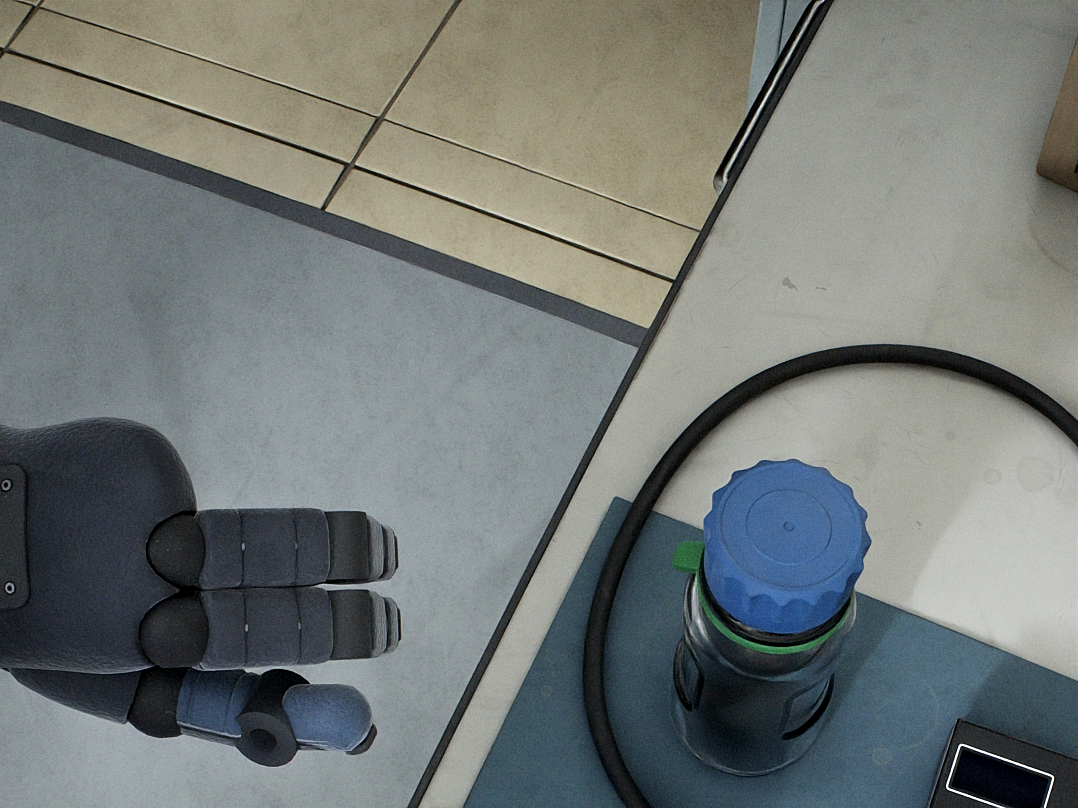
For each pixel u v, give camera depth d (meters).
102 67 1.941
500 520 1.803
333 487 1.798
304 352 1.844
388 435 1.822
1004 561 0.818
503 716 0.773
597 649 0.776
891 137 0.889
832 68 0.900
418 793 0.759
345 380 1.838
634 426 0.823
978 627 0.807
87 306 1.840
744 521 0.649
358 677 1.737
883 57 0.905
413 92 1.962
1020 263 0.871
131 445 0.456
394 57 1.976
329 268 1.879
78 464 0.454
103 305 1.842
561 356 1.869
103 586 0.455
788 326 0.847
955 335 0.854
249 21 1.978
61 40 1.949
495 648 0.784
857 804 0.773
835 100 0.893
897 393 0.841
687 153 1.966
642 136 1.968
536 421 1.842
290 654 0.475
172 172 1.901
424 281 1.883
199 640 0.461
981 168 0.888
